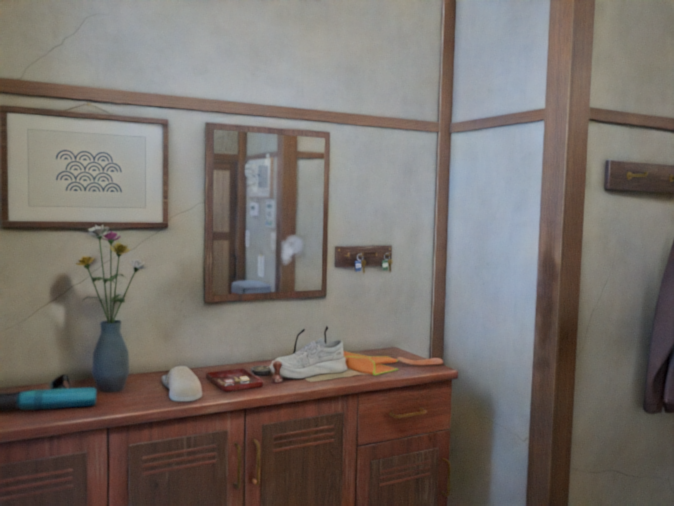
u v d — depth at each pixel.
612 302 2.192
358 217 2.378
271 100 2.178
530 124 2.160
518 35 2.203
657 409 2.261
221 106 2.085
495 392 2.334
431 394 2.131
